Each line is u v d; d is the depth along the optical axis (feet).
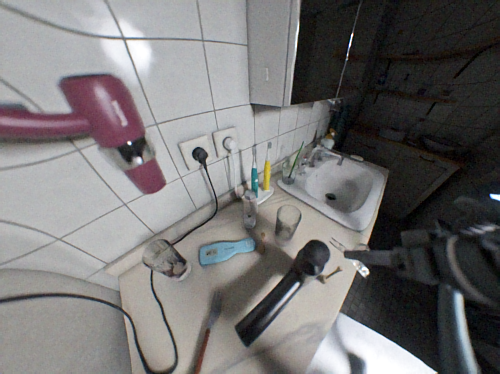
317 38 0.859
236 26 0.864
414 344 2.173
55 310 0.660
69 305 0.724
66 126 0.393
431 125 3.420
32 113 0.338
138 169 0.675
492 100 2.576
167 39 0.662
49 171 0.563
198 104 1.000
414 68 3.118
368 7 1.103
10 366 0.520
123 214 0.972
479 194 0.525
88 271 0.919
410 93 3.452
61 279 0.762
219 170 1.488
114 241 1.000
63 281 0.767
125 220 1.003
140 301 0.965
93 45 0.485
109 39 0.507
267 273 1.155
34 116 0.337
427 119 3.431
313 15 0.723
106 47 0.514
